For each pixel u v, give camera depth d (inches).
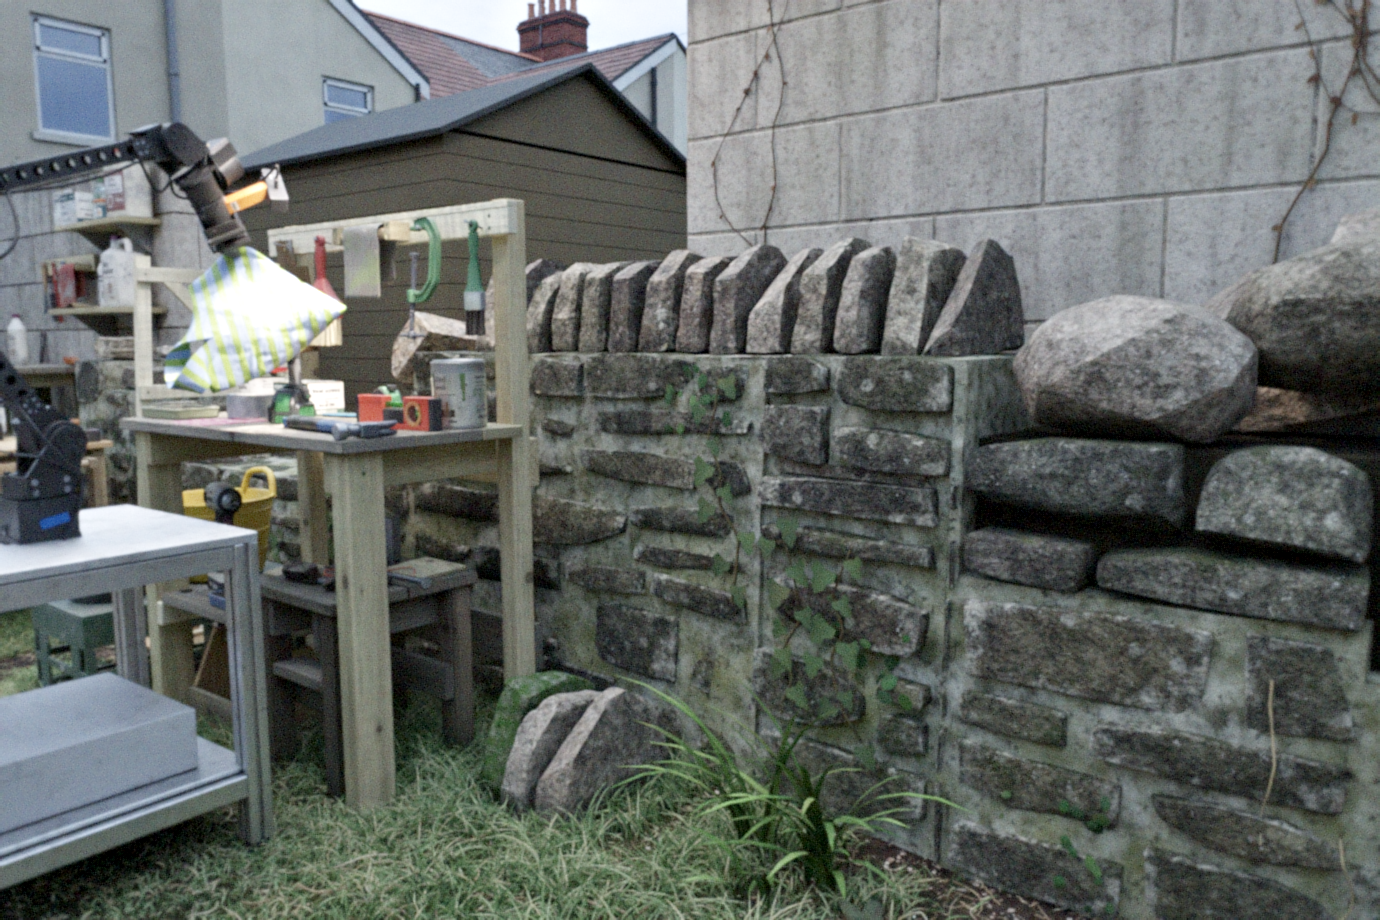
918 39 83.17
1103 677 58.05
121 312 159.41
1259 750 53.50
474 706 89.66
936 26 82.16
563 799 69.49
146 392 131.35
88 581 57.87
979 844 62.99
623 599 84.87
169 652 90.23
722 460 76.15
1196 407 55.70
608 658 85.80
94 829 59.19
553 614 90.04
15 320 184.39
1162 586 55.65
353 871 65.00
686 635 79.92
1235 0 69.00
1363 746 51.75
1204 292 71.92
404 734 79.72
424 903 60.12
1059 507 59.02
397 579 79.57
